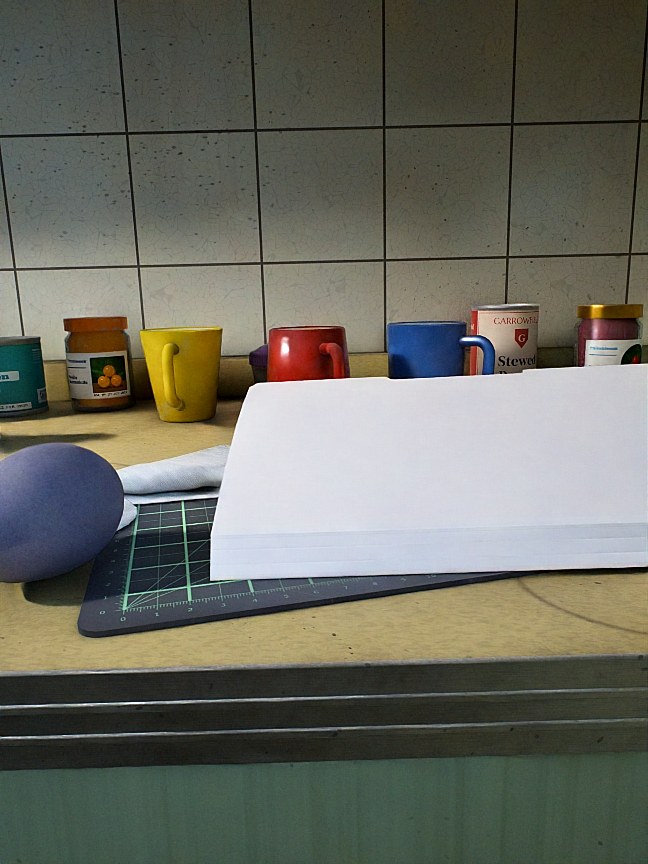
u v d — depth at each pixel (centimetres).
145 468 37.8
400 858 23.5
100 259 76.1
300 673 20.8
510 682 21.0
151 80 71.9
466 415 36.1
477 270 76.9
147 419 65.2
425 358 59.5
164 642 22.5
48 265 76.2
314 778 22.7
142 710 21.0
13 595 26.5
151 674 20.8
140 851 23.3
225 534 27.1
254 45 71.3
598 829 23.4
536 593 25.5
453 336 59.5
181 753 21.4
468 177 74.6
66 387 78.0
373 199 75.0
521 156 74.2
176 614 24.0
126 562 28.9
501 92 72.6
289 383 44.6
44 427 62.4
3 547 24.5
